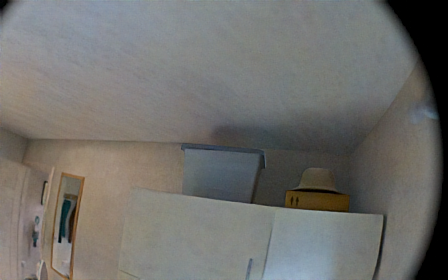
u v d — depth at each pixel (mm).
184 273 746
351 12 306
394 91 478
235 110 944
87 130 1652
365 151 854
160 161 1610
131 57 669
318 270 587
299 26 416
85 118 1363
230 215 746
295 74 606
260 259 670
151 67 720
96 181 1797
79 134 1826
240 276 677
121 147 1781
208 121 1118
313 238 625
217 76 718
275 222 686
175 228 804
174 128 1306
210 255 733
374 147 734
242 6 405
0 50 557
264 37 490
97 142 1910
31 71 763
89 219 1730
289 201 904
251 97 809
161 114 1128
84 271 1626
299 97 725
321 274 579
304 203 873
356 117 725
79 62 708
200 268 732
